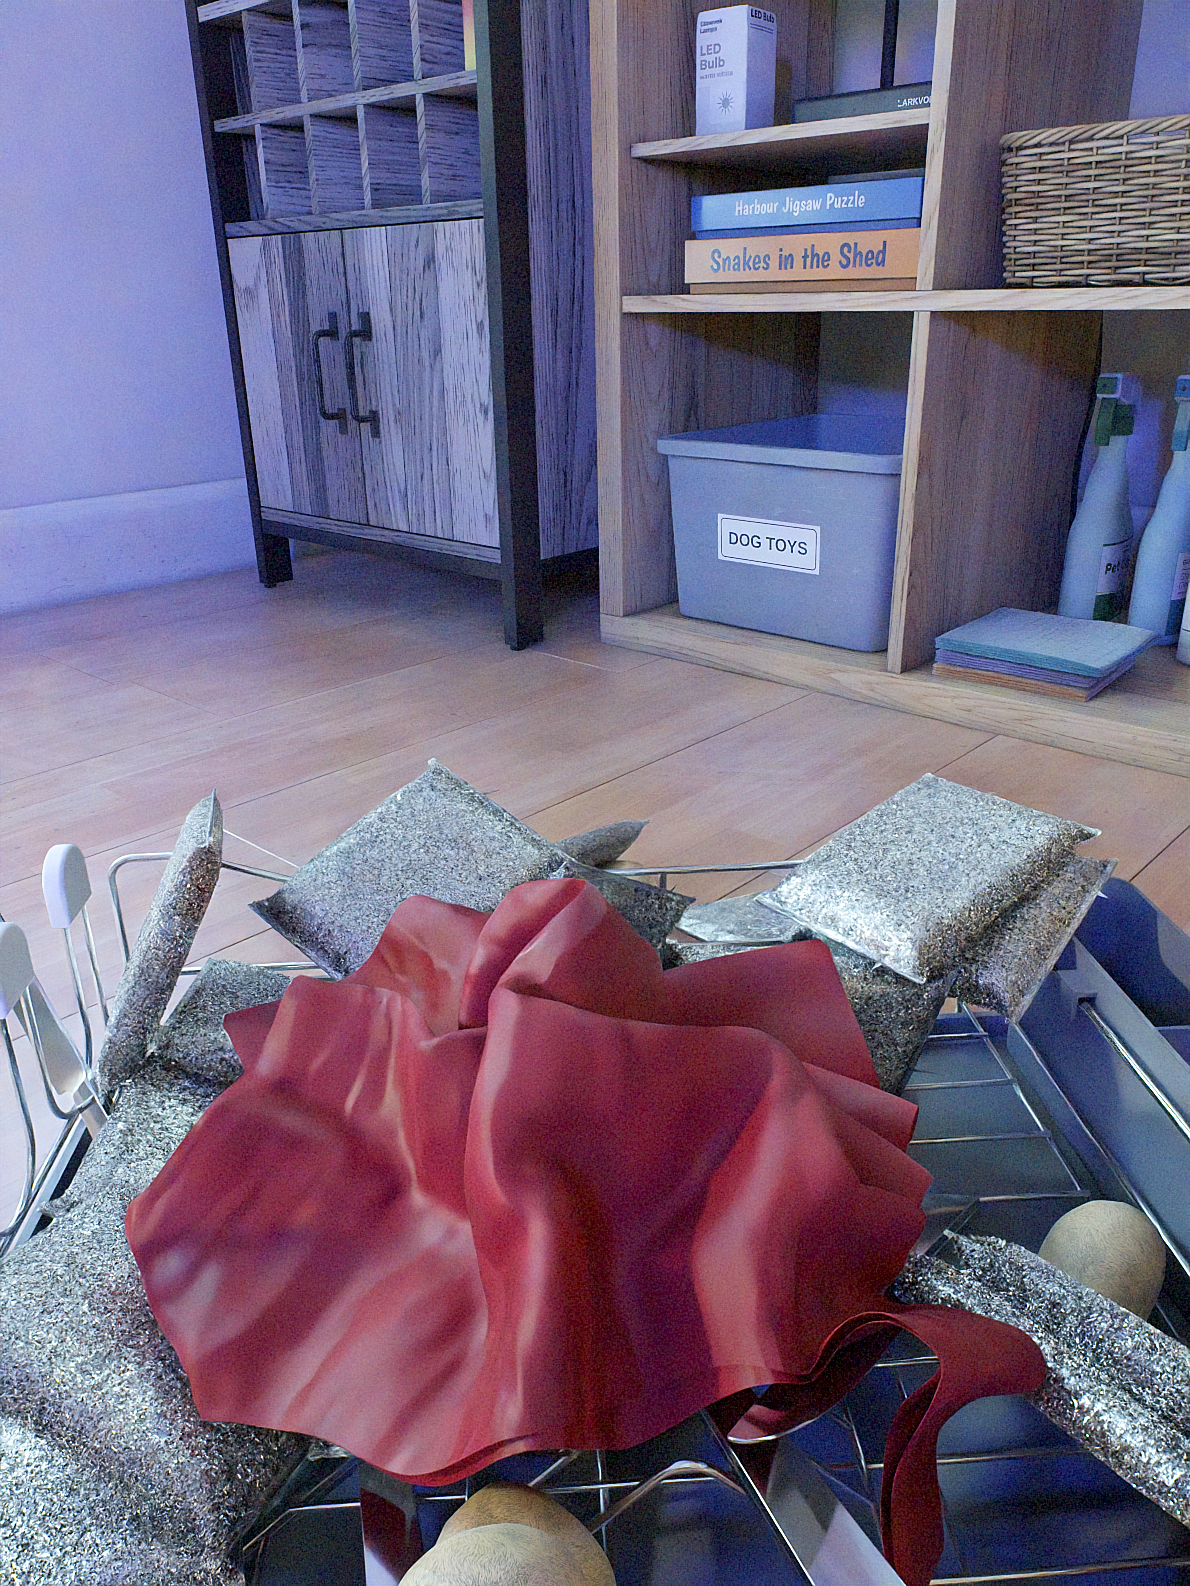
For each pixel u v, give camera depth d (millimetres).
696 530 1318
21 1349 350
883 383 1612
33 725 1175
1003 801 548
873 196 1093
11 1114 611
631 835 758
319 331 1421
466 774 1033
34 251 1523
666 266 1286
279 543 1701
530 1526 301
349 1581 370
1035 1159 543
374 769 1048
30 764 1075
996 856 508
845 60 1517
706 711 1176
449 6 1230
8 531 1570
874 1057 514
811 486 1199
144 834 929
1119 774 1006
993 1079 598
